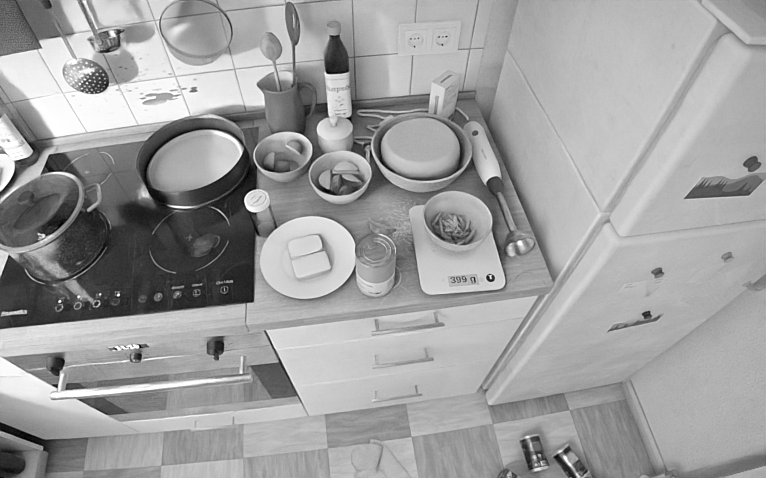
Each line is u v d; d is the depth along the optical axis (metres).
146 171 1.046
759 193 0.666
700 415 1.250
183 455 1.519
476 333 1.082
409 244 0.938
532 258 0.915
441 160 0.938
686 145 0.552
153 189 0.959
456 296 0.866
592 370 1.393
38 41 0.850
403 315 0.940
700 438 1.252
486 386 1.588
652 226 0.703
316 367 1.126
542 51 0.897
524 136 1.041
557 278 0.959
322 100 1.177
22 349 0.809
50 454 1.503
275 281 0.872
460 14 1.023
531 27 0.928
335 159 1.022
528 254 0.921
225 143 1.095
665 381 1.407
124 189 1.034
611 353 1.268
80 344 0.820
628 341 1.199
